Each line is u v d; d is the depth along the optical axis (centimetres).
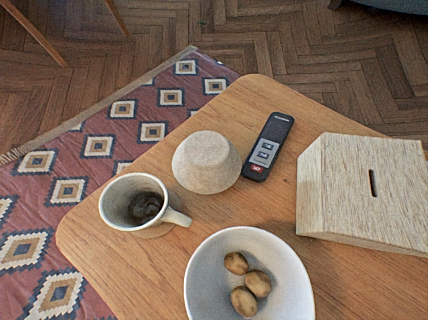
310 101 46.7
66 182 88.3
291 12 131.5
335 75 112.1
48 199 85.6
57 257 77.3
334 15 128.9
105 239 35.3
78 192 86.6
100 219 36.6
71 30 124.8
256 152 39.9
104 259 34.2
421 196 28.1
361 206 27.5
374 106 103.9
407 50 116.3
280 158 41.2
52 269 76.0
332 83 110.0
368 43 119.8
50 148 94.7
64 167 91.0
